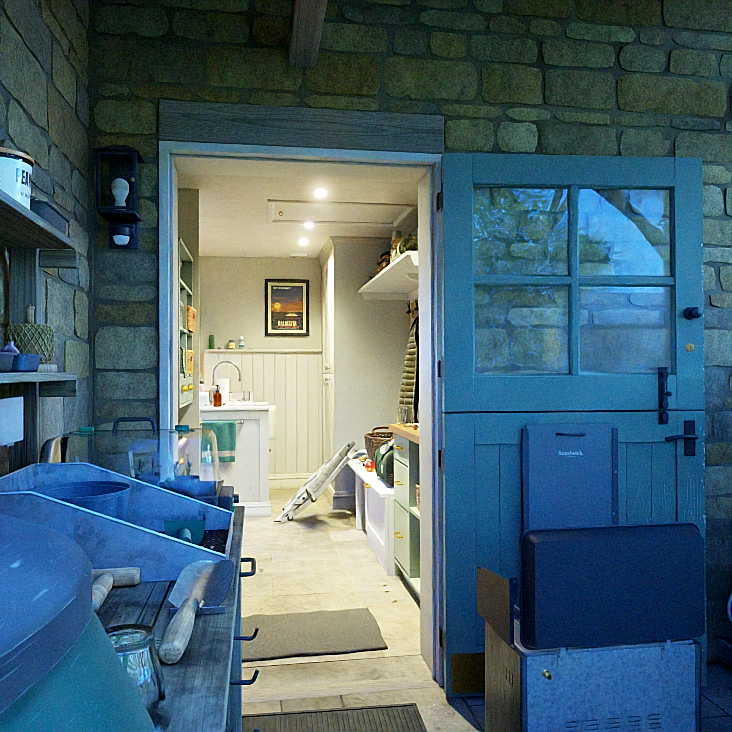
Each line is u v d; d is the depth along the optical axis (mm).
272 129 2535
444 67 2657
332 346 6235
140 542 1098
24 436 1597
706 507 2819
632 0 2789
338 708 2440
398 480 3915
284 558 4416
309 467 7079
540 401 2536
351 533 5083
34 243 1539
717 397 2844
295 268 7134
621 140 2779
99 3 2459
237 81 2529
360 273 6046
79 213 2299
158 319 2482
